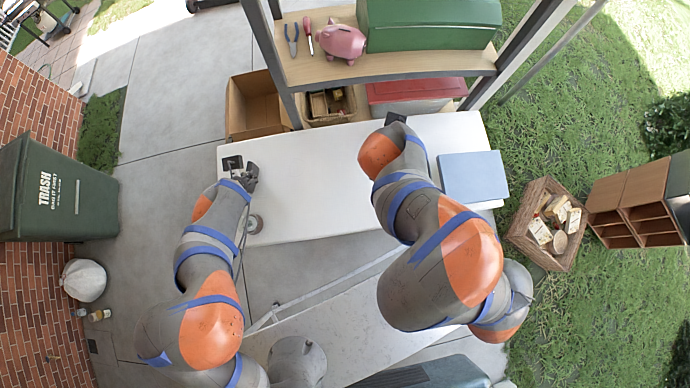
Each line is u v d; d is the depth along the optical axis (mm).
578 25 948
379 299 406
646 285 1627
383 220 514
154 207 1811
